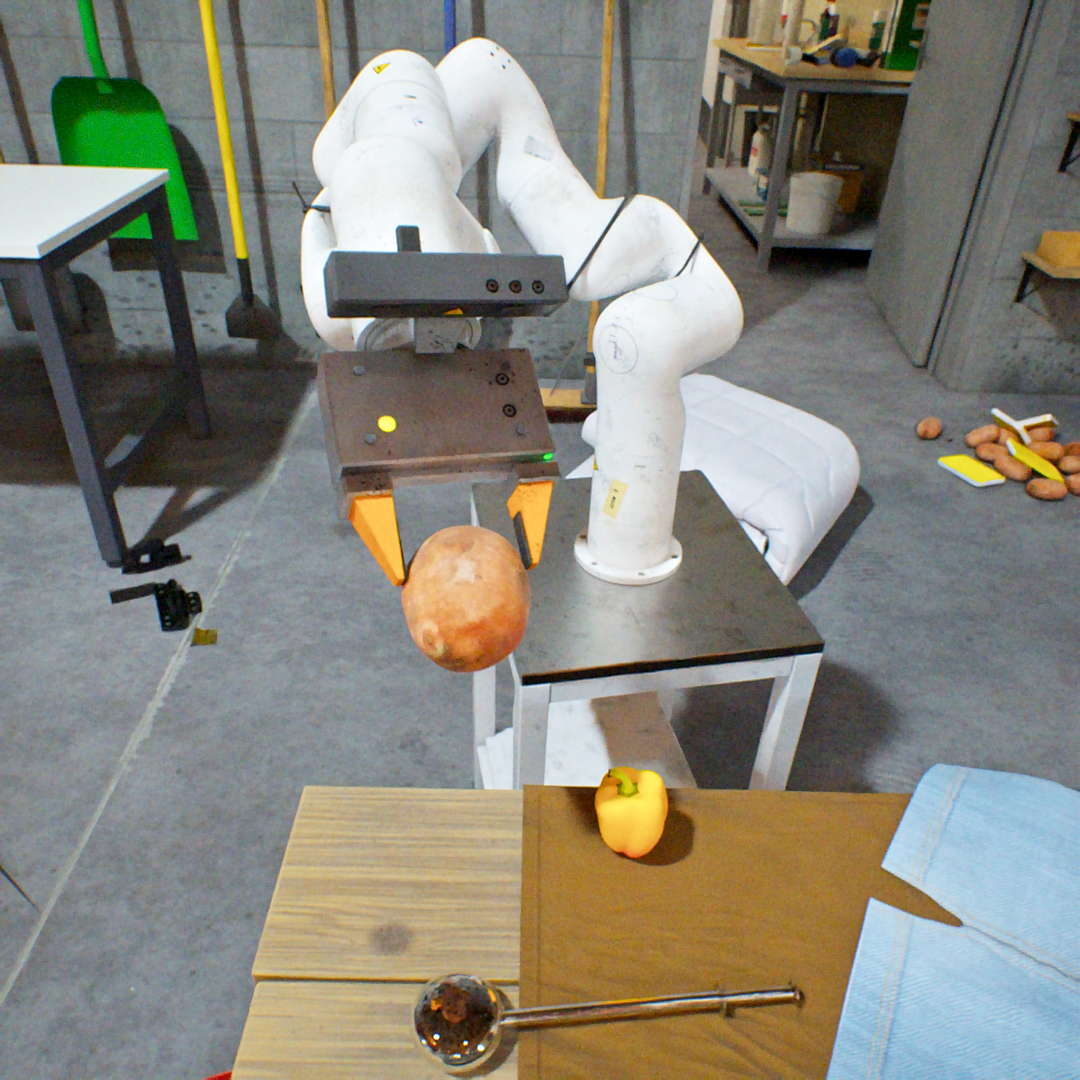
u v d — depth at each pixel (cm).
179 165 261.0
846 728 171.1
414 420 47.9
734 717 172.6
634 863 55.8
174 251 234.0
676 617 92.7
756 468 206.6
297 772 157.5
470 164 89.5
